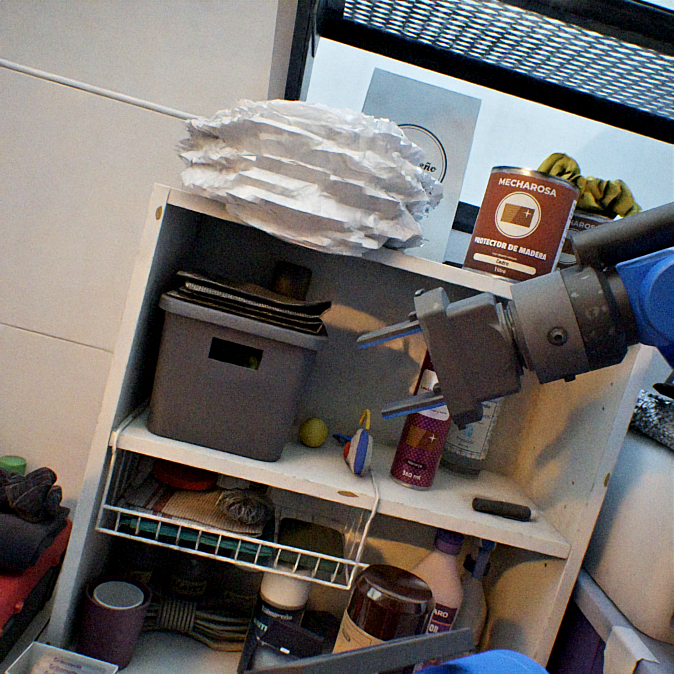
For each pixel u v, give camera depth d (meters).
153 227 0.738
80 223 0.982
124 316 0.751
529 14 0.713
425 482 0.863
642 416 0.851
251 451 0.803
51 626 0.798
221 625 0.929
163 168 0.976
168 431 0.793
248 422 0.795
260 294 0.846
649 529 0.775
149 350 0.863
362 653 0.234
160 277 0.809
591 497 0.806
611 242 0.527
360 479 0.843
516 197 0.775
